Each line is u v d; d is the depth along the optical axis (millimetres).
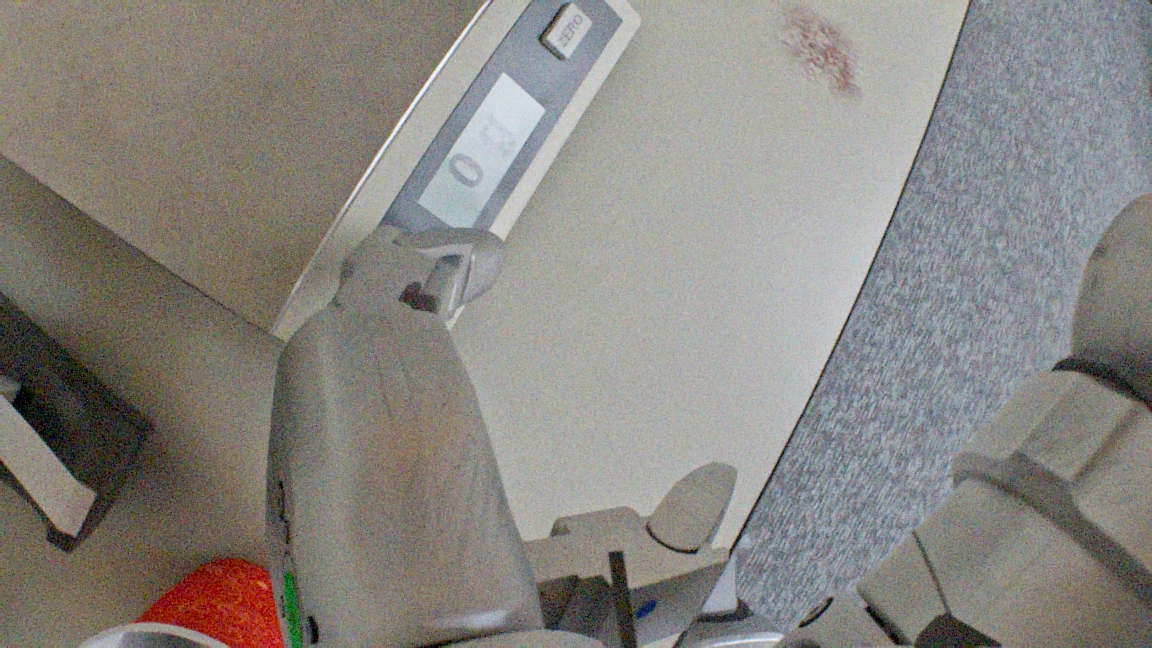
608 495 303
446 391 125
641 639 147
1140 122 1808
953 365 1499
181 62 204
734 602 524
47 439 203
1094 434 77
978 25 1553
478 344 287
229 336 258
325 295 233
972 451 100
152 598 246
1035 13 1639
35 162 189
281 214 216
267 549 151
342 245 233
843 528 1407
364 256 169
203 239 208
